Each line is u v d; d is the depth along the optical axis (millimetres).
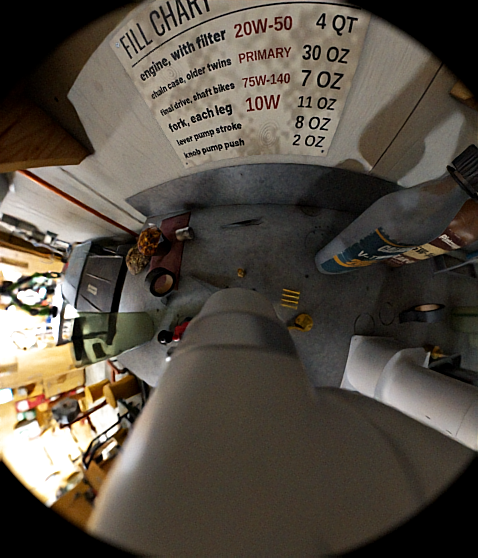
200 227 295
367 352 131
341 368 159
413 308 134
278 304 214
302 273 218
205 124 107
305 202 240
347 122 70
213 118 99
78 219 337
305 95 57
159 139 123
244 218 274
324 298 198
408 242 56
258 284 230
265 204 273
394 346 102
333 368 163
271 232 251
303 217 245
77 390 1074
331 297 196
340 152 114
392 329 147
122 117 70
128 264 283
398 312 151
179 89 57
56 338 475
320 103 60
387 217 60
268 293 222
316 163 147
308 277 214
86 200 233
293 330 197
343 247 126
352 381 133
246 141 133
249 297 89
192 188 242
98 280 362
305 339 189
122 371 1099
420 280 145
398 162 78
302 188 204
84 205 197
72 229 435
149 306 272
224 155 161
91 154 106
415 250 101
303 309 202
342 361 162
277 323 53
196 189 245
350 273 196
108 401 717
